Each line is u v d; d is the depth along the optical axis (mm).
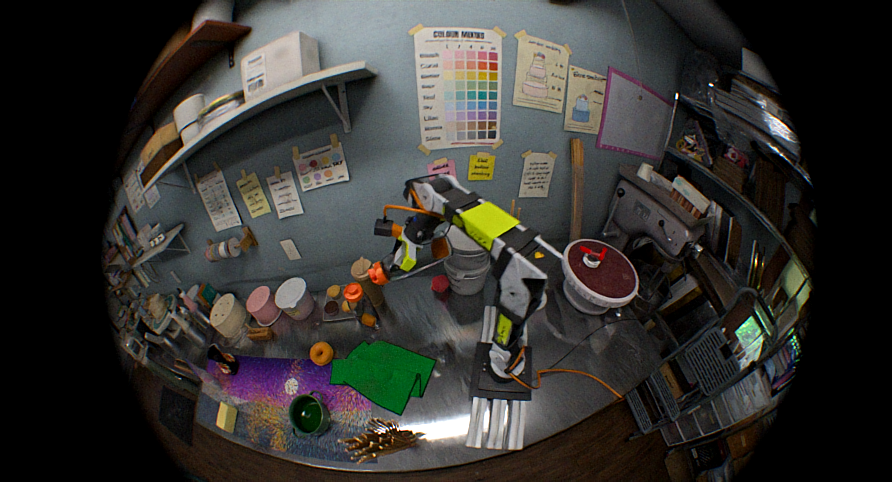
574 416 493
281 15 220
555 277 946
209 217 545
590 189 962
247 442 299
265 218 672
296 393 515
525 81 583
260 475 508
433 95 575
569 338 713
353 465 374
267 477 527
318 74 293
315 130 544
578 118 698
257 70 244
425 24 406
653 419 911
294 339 678
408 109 590
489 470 901
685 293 815
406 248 493
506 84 587
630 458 738
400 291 895
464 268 783
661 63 484
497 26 437
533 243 323
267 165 549
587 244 858
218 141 394
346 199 740
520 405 517
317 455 369
